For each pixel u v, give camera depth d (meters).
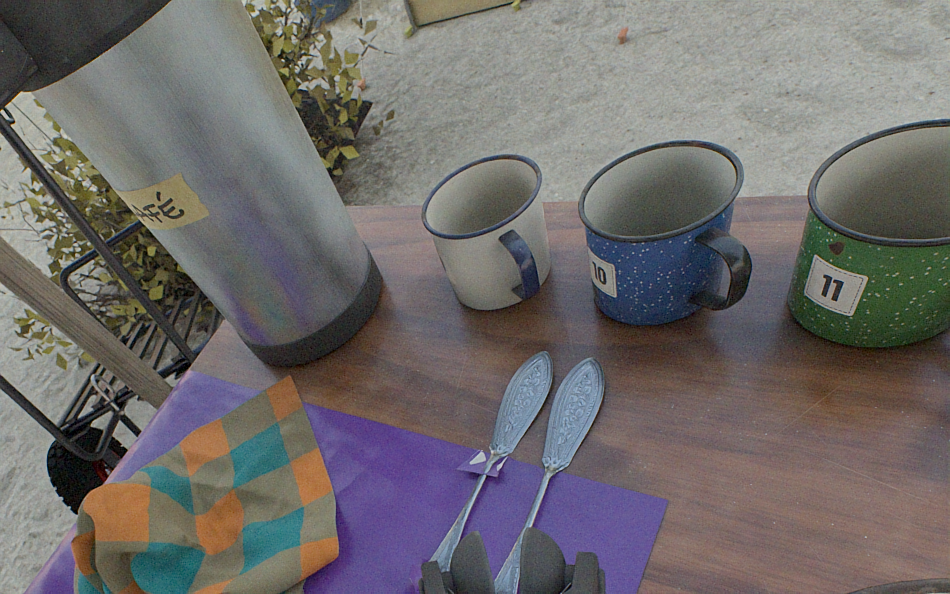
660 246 0.318
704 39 1.672
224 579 0.383
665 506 0.310
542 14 2.161
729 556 0.284
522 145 1.769
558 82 1.872
